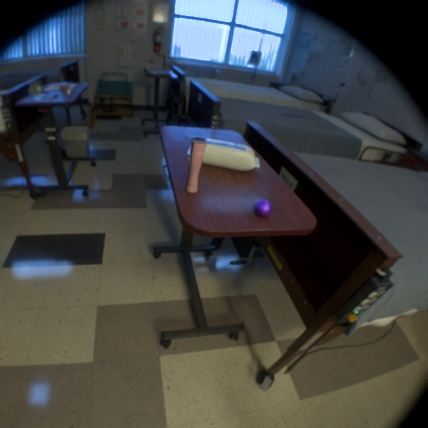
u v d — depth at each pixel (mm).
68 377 980
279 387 1053
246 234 567
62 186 1868
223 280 1485
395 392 1051
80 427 850
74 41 3390
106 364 1045
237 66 4223
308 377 1098
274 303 1402
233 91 2836
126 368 1045
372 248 523
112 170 2349
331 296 658
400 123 2218
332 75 3082
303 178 757
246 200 655
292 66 3942
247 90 2992
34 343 1062
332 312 646
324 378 1099
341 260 620
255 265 1614
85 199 1940
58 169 1763
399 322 1387
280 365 928
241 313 1326
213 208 607
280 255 903
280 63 4220
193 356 1122
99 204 1911
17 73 2816
